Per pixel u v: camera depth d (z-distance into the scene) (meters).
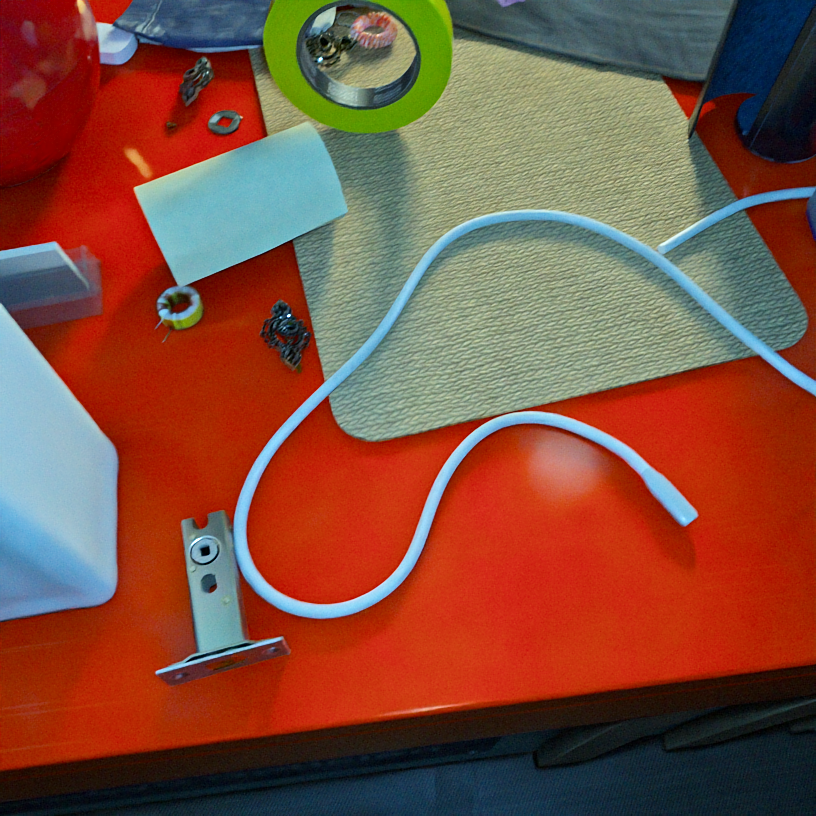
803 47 0.475
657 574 0.403
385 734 0.424
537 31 0.610
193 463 0.439
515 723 0.455
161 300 0.482
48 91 0.470
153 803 1.160
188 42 0.603
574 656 0.384
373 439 0.441
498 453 0.439
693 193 0.528
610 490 0.427
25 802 0.688
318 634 0.391
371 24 0.616
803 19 0.522
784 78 0.496
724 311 0.472
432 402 0.452
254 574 0.400
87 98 0.508
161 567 0.410
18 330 0.331
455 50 0.605
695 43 0.604
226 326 0.485
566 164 0.543
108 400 0.460
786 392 0.455
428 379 0.460
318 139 0.468
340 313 0.484
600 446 0.440
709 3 0.628
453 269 0.499
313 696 0.377
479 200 0.528
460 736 0.483
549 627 0.391
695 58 0.595
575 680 0.378
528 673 0.380
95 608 0.400
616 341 0.470
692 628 0.389
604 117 0.566
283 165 0.463
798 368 0.463
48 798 0.685
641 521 0.418
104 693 0.379
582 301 0.485
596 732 0.637
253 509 0.425
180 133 0.570
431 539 0.415
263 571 0.408
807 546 0.409
